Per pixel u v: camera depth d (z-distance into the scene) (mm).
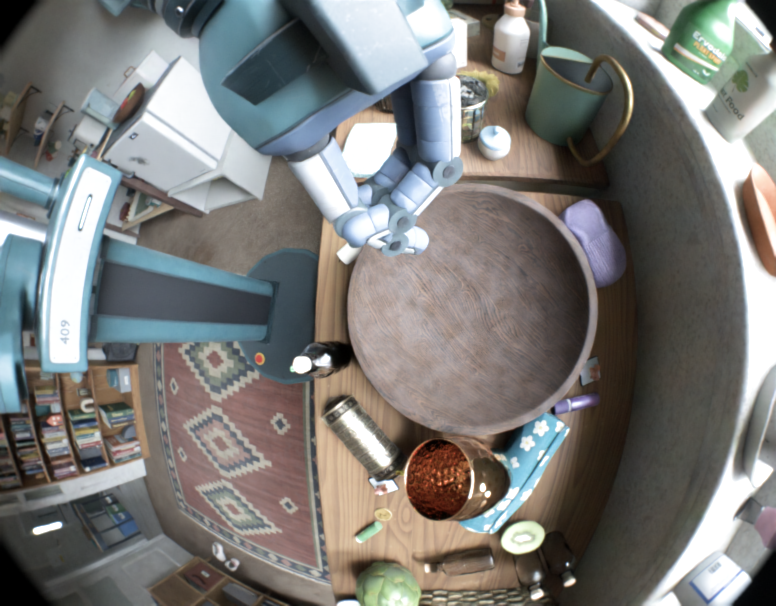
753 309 63
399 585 205
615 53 172
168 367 1347
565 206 288
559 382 210
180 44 516
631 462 218
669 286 203
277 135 58
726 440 63
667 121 137
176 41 490
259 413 1158
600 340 260
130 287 376
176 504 1255
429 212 264
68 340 152
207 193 1377
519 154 319
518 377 246
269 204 1301
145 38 382
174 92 603
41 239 156
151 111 539
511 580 221
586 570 185
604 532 203
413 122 90
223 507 1149
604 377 252
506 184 365
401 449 294
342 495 300
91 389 993
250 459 1141
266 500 1095
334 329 331
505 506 213
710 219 115
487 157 319
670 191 178
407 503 281
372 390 311
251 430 1158
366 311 264
